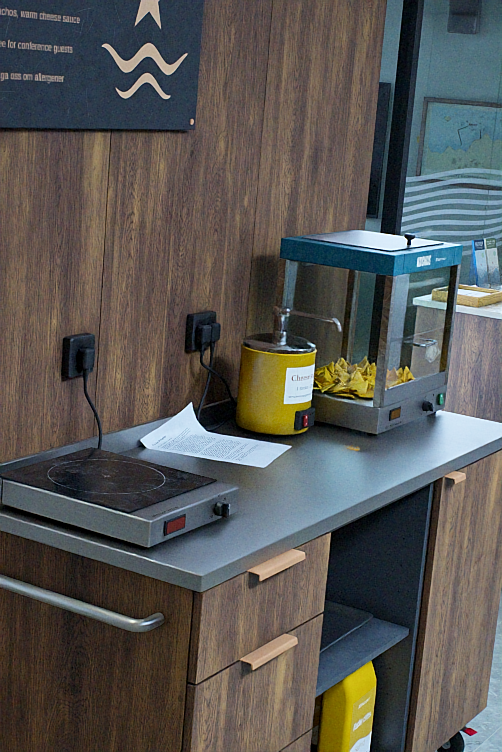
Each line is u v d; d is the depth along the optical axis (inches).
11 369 110.31
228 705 99.58
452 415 144.00
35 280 110.83
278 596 103.07
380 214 300.16
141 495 101.15
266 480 115.95
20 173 107.09
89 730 100.75
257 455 122.96
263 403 128.71
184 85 121.76
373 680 129.45
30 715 103.64
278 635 104.18
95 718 100.28
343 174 150.71
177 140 123.71
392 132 214.21
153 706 97.29
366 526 129.84
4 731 105.29
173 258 126.46
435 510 126.74
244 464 120.09
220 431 130.26
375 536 129.48
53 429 116.17
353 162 152.14
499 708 159.68
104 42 111.53
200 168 127.53
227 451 123.53
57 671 101.60
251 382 129.01
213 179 129.65
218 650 96.94
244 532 102.55
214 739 98.74
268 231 139.64
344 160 150.34
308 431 132.87
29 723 103.80
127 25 113.61
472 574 136.71
